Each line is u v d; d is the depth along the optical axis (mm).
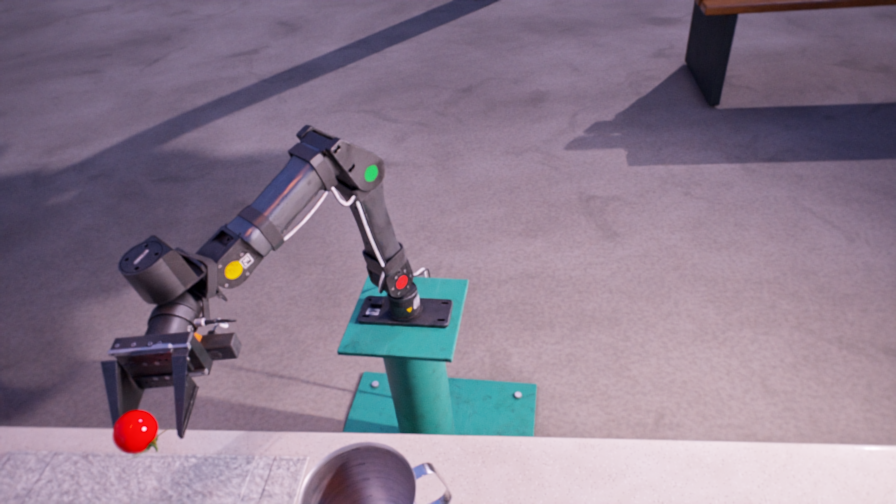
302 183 878
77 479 977
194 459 989
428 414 1344
